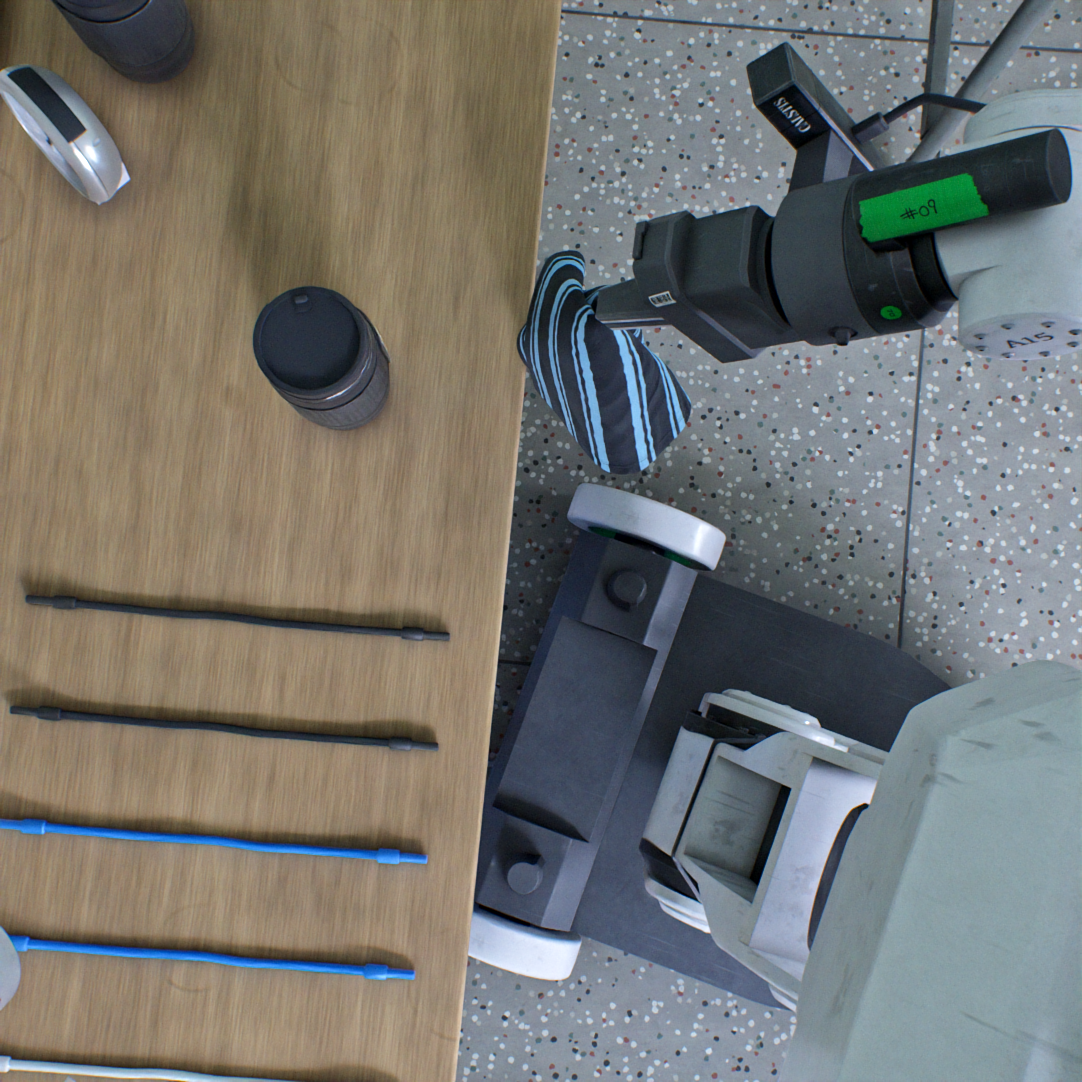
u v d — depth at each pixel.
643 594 1.615
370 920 1.055
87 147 1.013
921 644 1.839
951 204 0.662
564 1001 1.800
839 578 1.847
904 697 1.665
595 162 1.898
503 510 1.082
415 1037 1.047
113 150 1.037
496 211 1.103
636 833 1.651
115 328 1.095
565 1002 1.800
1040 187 0.639
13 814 1.062
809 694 1.665
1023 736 0.487
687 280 0.774
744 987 1.636
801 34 1.912
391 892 1.057
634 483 1.859
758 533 1.853
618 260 1.886
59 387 1.091
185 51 1.087
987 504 1.856
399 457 1.086
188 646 1.073
